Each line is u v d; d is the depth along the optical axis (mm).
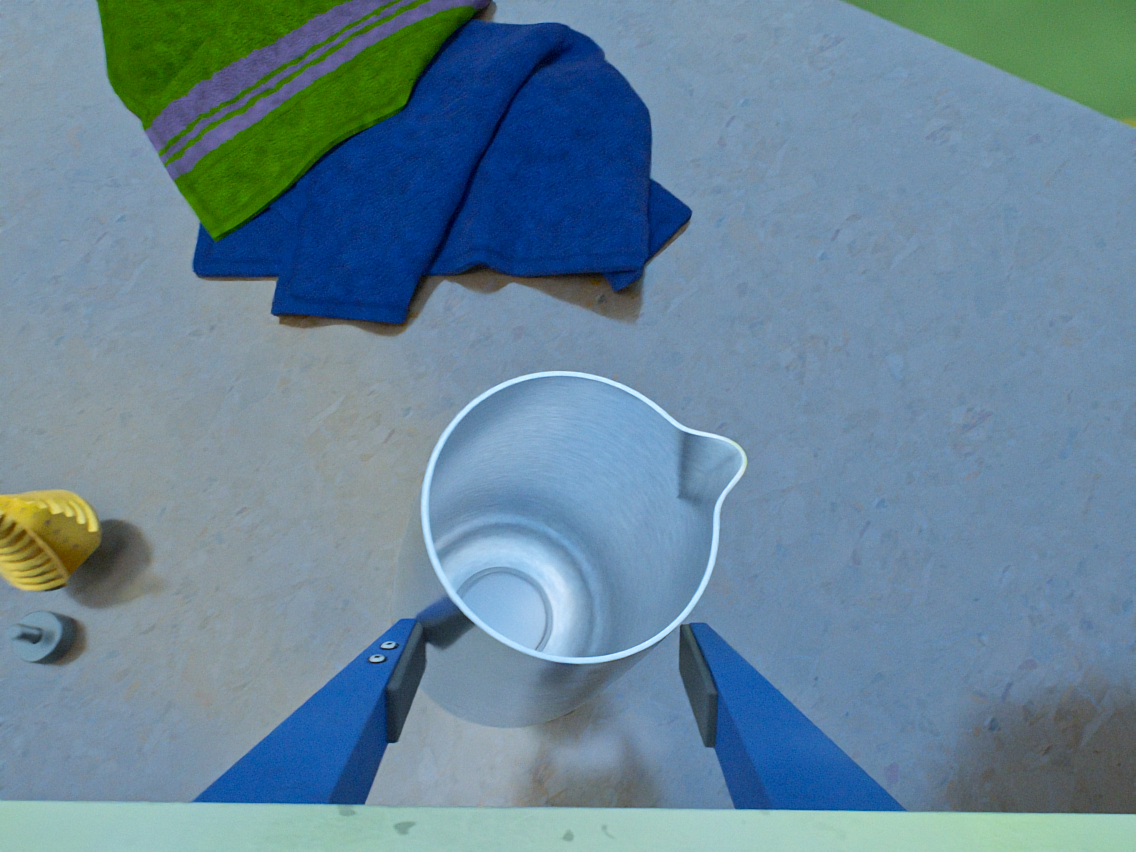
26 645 417
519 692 166
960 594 423
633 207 481
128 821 68
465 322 487
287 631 428
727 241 501
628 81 521
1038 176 510
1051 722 400
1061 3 9221
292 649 424
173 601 435
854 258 494
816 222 504
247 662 423
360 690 139
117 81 553
